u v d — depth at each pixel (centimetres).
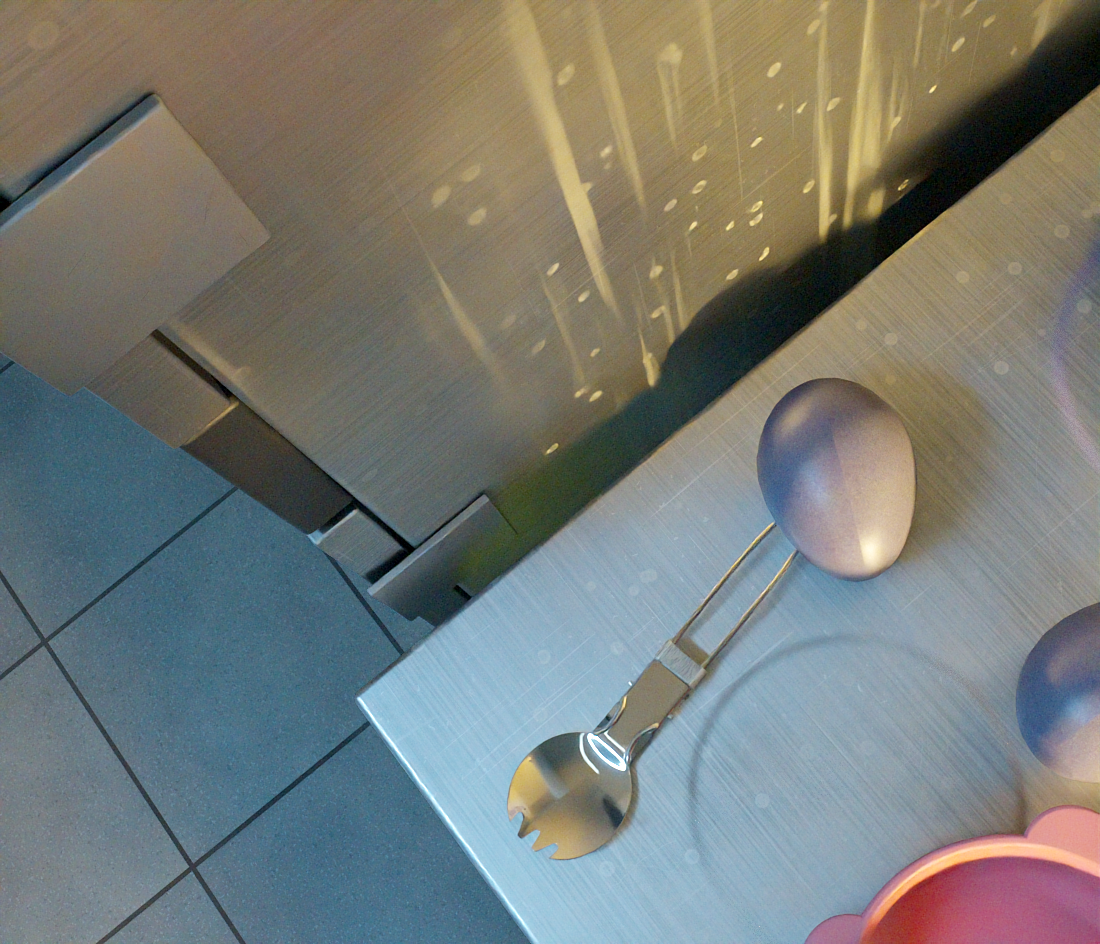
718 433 59.3
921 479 57.5
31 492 161.5
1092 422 57.0
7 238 27.4
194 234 31.0
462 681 58.2
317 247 35.3
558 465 59.3
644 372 57.3
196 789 149.5
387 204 35.8
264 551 155.3
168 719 152.0
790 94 46.2
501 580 59.1
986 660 55.3
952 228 60.1
